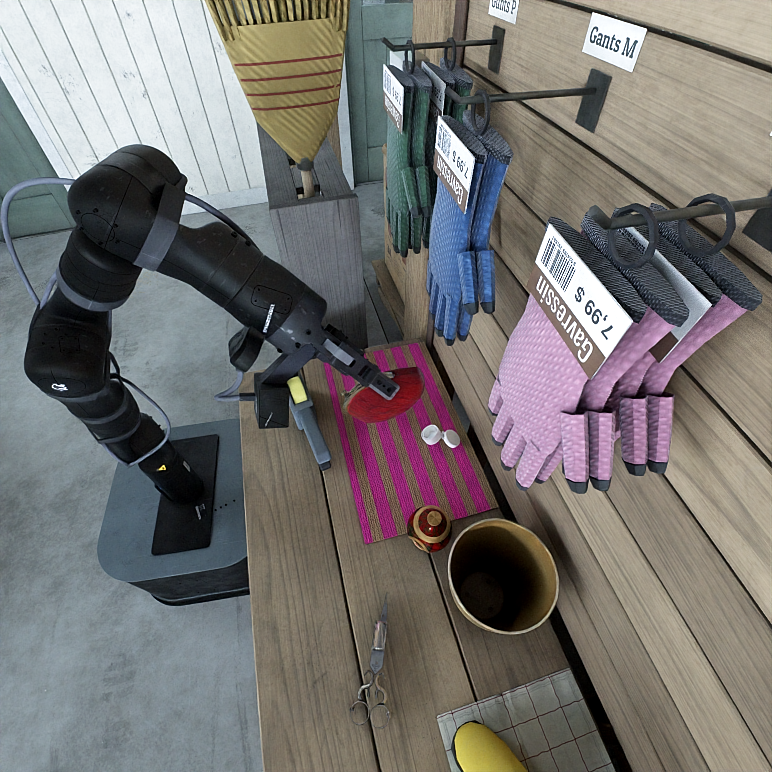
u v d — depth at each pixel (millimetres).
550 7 366
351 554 704
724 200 202
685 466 335
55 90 2034
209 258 363
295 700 573
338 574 683
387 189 626
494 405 399
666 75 275
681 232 230
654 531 386
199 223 2640
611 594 477
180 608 1215
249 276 382
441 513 640
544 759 525
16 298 2185
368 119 2632
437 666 598
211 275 369
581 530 515
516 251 529
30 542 1340
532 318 290
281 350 434
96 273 386
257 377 456
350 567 690
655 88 286
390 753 534
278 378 442
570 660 1118
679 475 343
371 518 740
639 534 408
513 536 599
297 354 443
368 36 2276
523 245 509
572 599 574
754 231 242
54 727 1023
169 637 1165
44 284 2260
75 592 1241
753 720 309
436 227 439
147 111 2225
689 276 219
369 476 793
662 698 417
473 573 676
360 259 1023
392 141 526
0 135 2156
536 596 571
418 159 513
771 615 281
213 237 363
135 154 336
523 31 412
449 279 438
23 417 1672
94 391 567
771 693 289
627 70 304
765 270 243
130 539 1055
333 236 954
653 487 377
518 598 616
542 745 535
